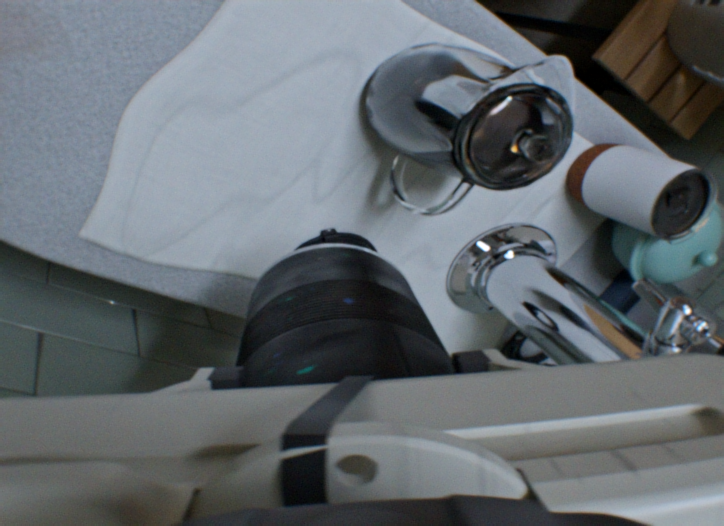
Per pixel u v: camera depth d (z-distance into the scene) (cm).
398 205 53.7
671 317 39.6
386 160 50.7
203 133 44.0
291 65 43.3
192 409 13.6
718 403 11.7
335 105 46.3
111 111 40.8
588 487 8.9
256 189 48.1
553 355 50.3
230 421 12.8
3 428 12.5
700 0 101.6
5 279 59.2
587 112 55.0
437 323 64.0
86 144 41.4
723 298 104.5
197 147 44.4
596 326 47.5
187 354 65.6
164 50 39.7
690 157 121.9
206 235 48.9
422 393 13.9
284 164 47.7
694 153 121.5
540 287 53.4
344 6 42.0
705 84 114.3
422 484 9.0
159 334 66.3
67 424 12.8
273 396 14.2
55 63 37.6
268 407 13.5
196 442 11.7
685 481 8.8
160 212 46.3
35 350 51.8
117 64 39.1
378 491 9.0
